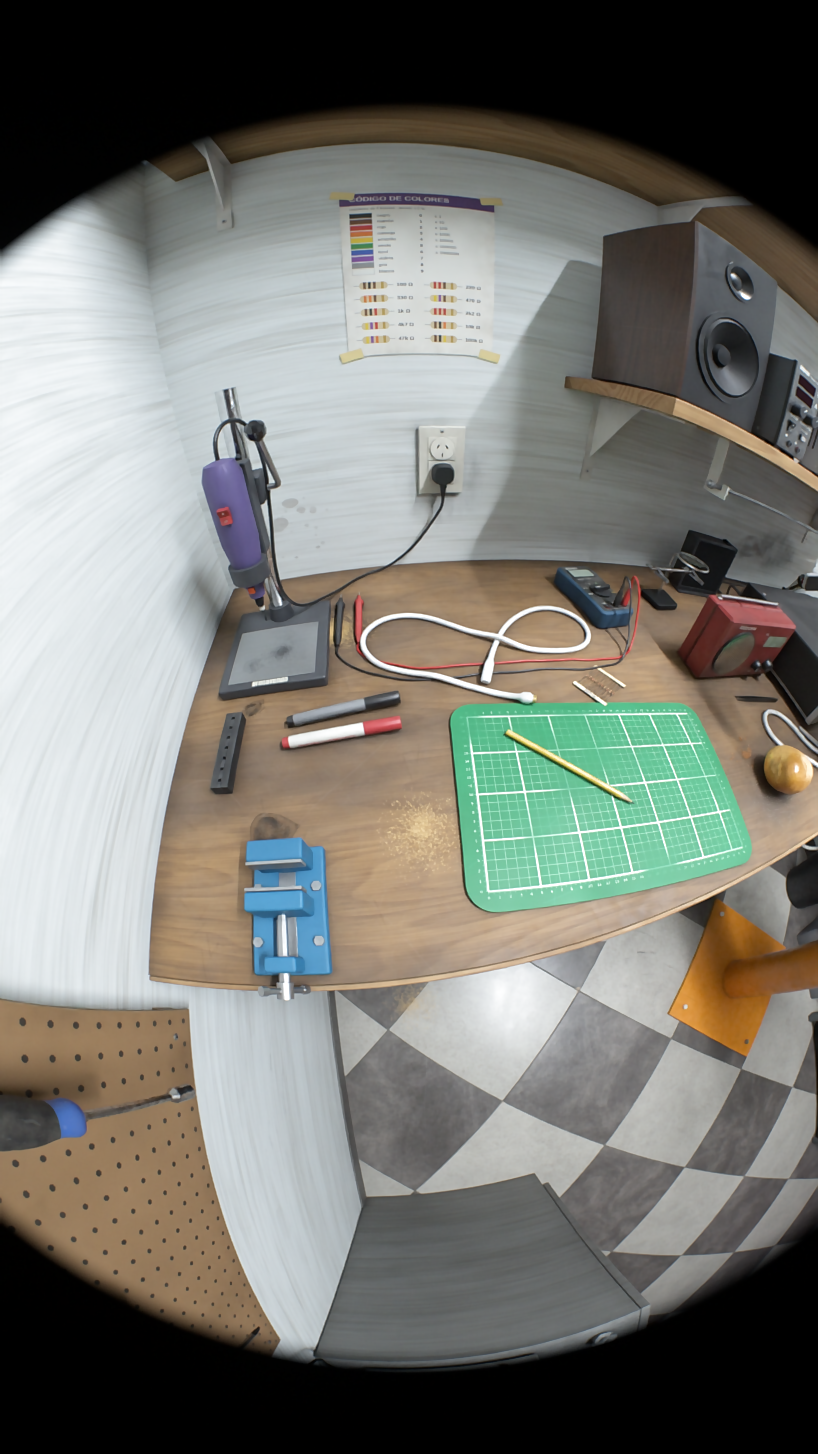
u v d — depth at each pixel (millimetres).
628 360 253
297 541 581
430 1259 229
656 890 301
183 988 313
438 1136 670
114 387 200
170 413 332
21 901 147
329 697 454
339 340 311
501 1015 906
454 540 623
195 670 489
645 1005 863
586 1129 630
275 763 398
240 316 245
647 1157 502
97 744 269
